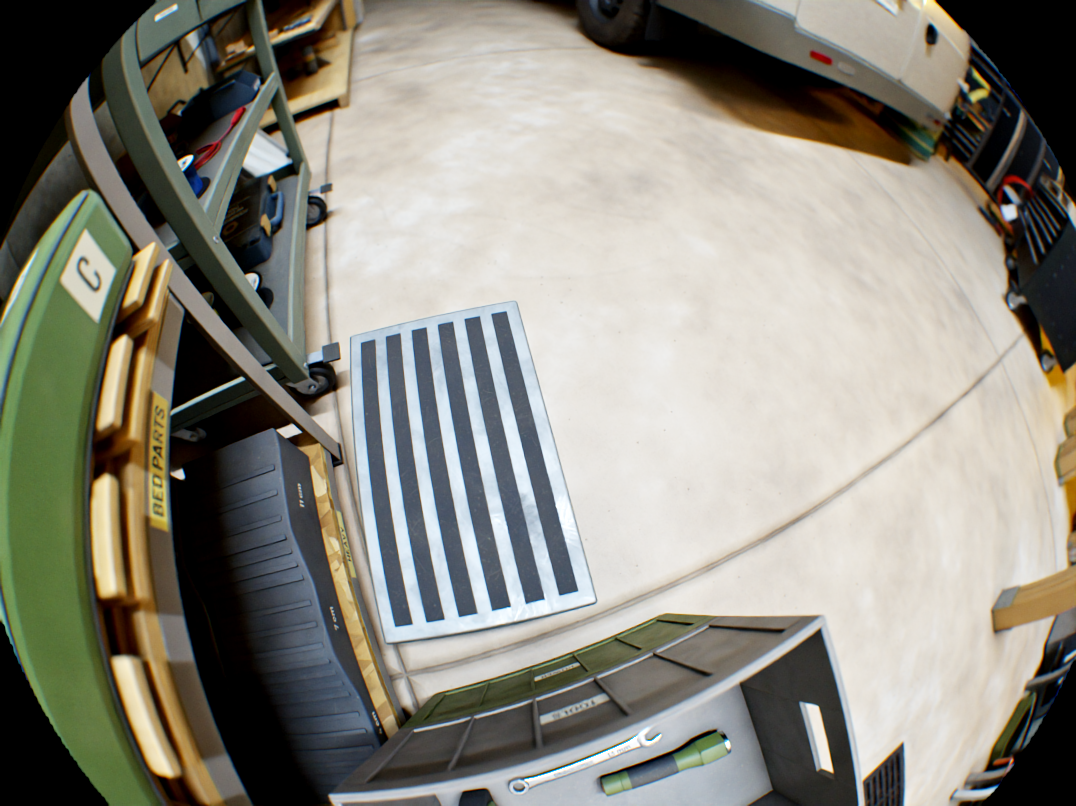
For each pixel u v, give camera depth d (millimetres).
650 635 530
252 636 442
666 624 559
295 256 675
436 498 487
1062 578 333
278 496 491
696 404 808
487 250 935
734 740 381
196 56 642
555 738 259
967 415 861
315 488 608
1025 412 912
